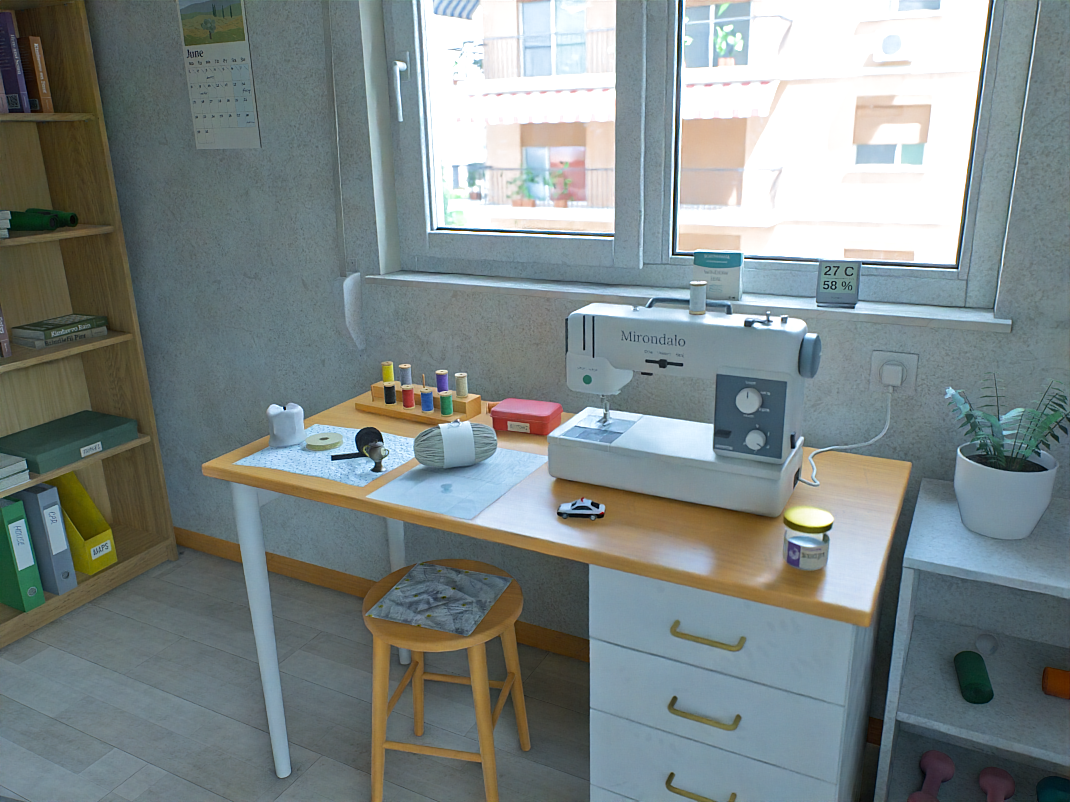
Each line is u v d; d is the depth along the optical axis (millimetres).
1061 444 1571
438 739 1960
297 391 2456
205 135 2336
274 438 1693
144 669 2245
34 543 2429
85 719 2058
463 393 1834
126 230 2603
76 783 1855
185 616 2486
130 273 2651
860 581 1155
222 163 2342
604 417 1523
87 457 2507
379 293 2215
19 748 1966
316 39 2084
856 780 1583
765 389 1292
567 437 1466
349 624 2425
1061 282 1499
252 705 2093
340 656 2278
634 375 1939
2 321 2308
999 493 1384
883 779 1509
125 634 2404
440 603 1670
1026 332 1546
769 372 1291
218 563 2787
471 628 1585
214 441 2691
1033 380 1563
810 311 1686
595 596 1295
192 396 2679
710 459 1356
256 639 1750
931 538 1436
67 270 2637
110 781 1859
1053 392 1553
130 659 2289
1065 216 1469
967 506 1437
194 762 1908
